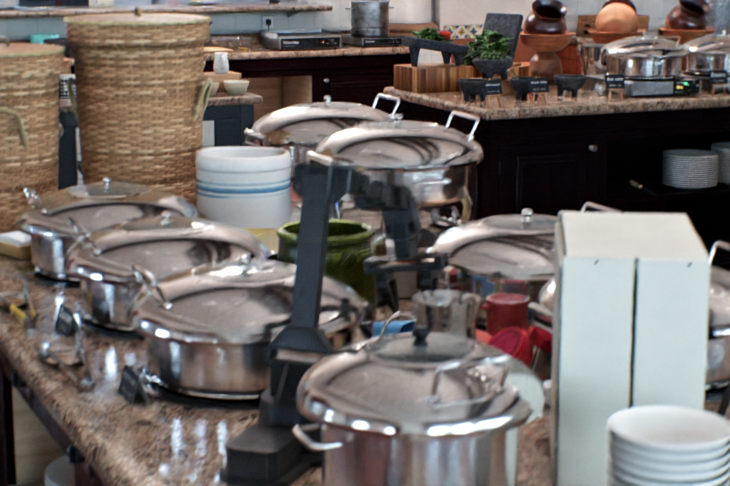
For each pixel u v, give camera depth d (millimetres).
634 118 7173
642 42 7354
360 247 2969
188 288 2641
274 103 10986
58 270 3471
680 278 2043
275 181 3735
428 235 2781
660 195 7348
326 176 2363
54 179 3935
